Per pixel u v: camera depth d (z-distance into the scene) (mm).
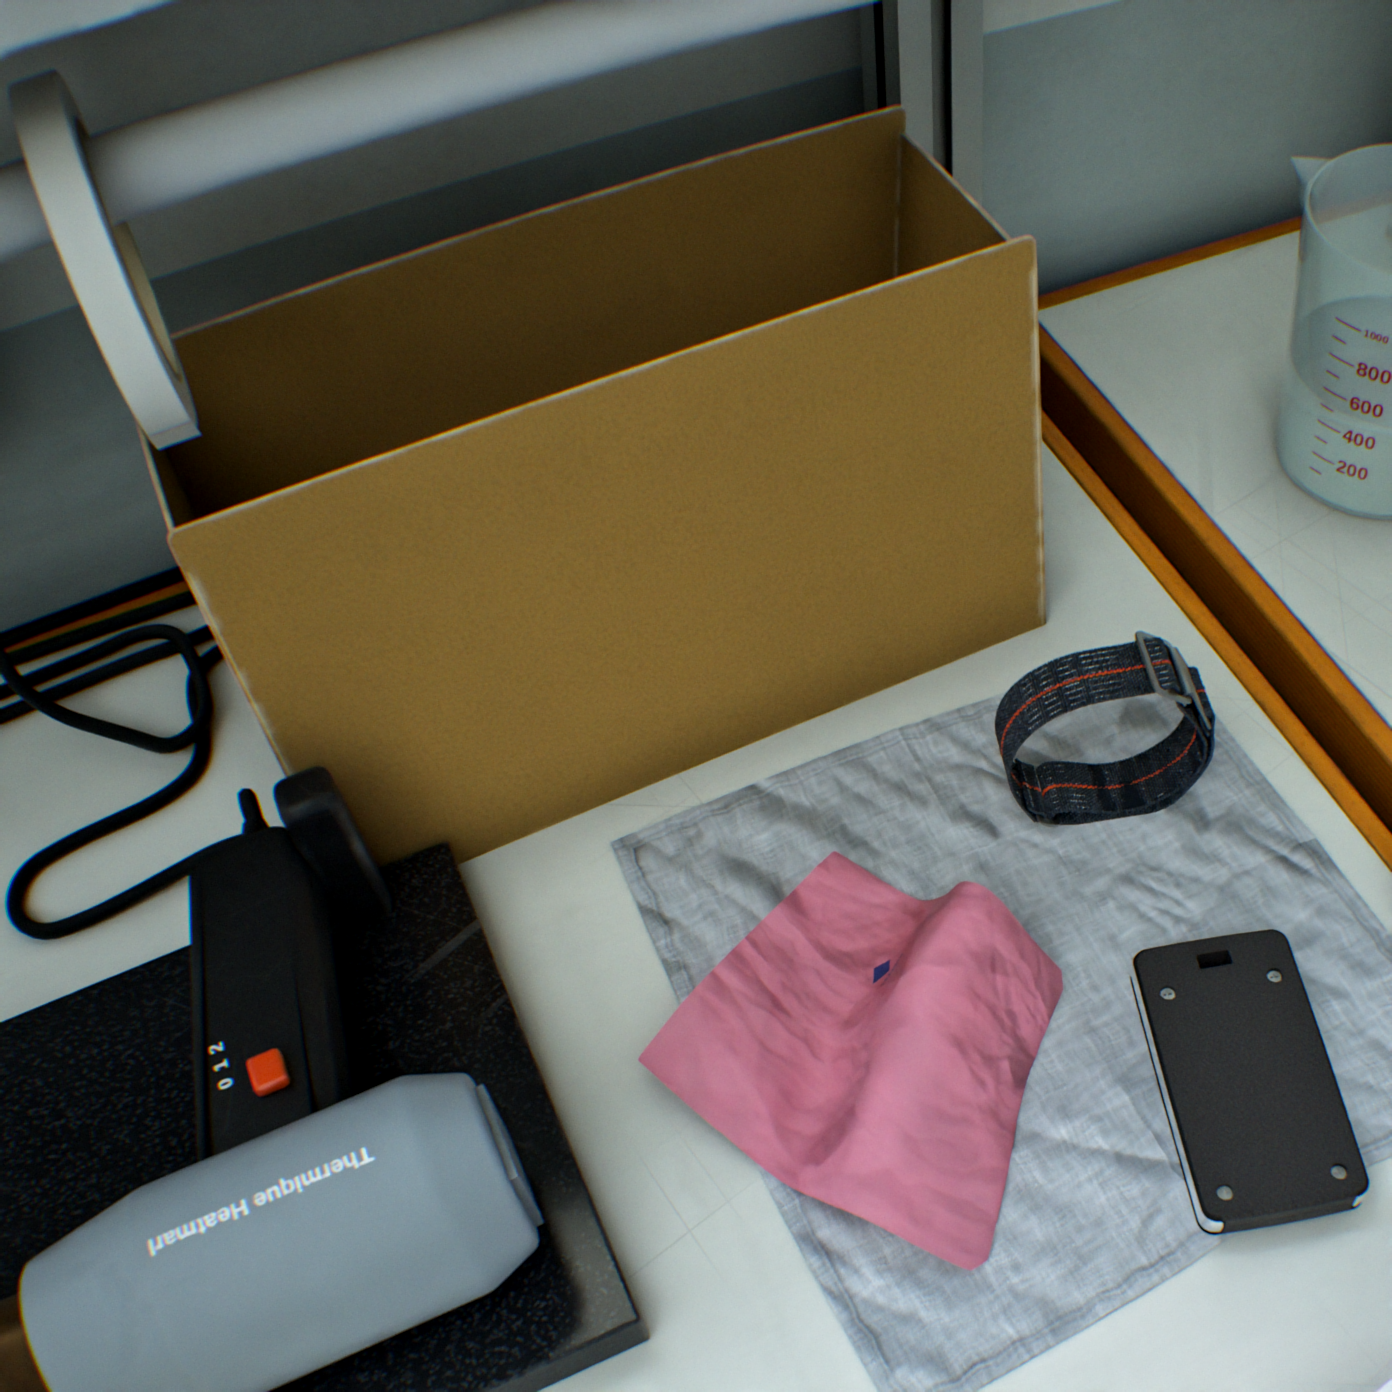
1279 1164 558
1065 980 620
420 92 461
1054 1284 552
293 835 562
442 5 617
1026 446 652
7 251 437
